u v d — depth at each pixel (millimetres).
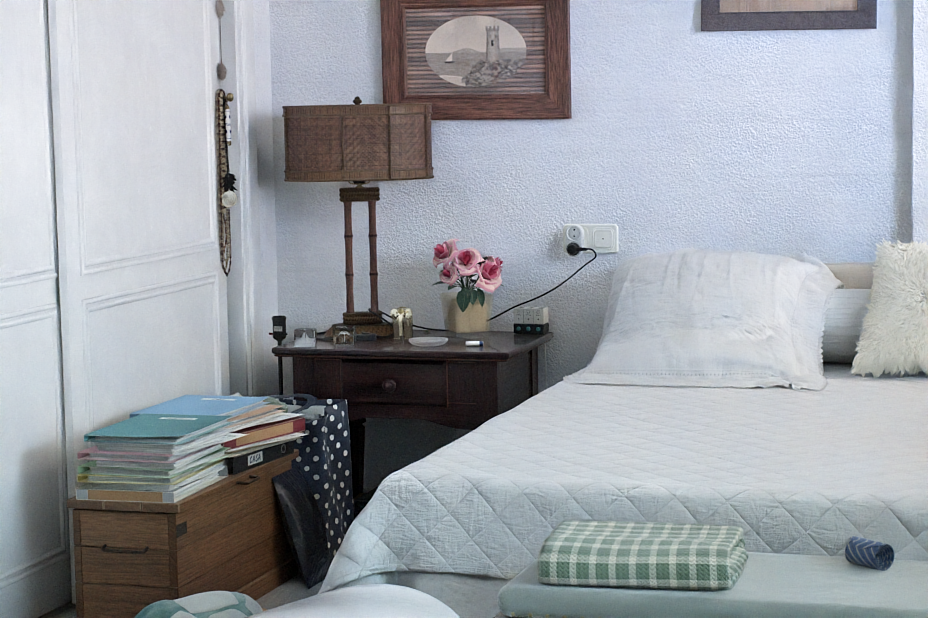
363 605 3314
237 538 5185
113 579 4908
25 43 5021
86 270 5240
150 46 5583
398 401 5777
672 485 3895
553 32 5996
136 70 5505
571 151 6046
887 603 3352
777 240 5894
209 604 4459
